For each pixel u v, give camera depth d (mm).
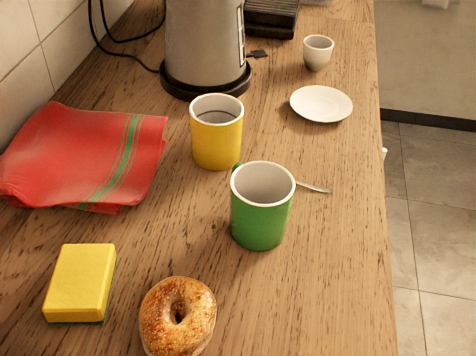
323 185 701
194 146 696
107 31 953
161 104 836
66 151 705
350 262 599
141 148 723
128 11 1101
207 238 617
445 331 1515
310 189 694
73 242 603
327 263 596
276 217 557
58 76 845
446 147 2212
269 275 579
